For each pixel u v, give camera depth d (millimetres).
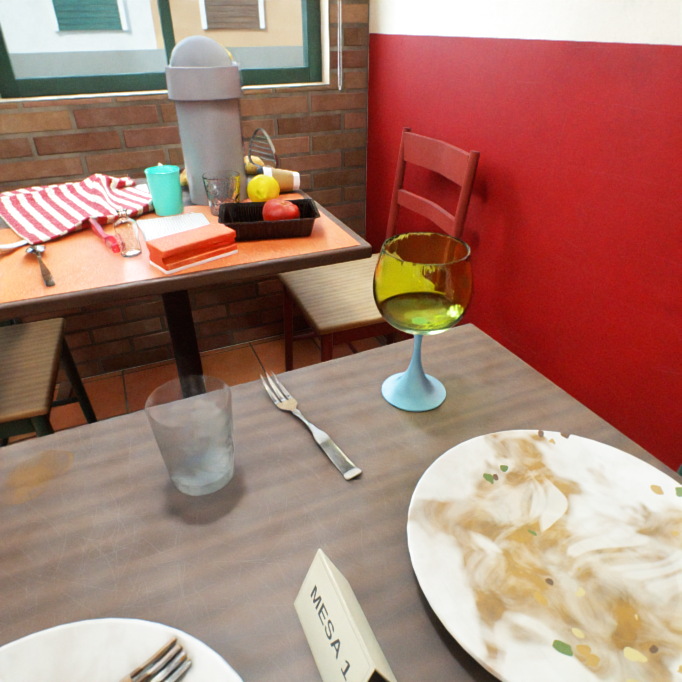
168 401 1803
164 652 346
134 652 347
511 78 1189
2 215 1186
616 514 455
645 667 342
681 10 820
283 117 1754
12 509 472
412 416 582
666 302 957
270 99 1706
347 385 632
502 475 492
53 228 1105
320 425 570
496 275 1397
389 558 428
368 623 381
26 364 1183
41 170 1540
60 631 355
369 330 1400
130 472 511
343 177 1948
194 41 1085
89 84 1534
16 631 377
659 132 898
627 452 532
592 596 390
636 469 485
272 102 1713
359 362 675
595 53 978
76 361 1876
